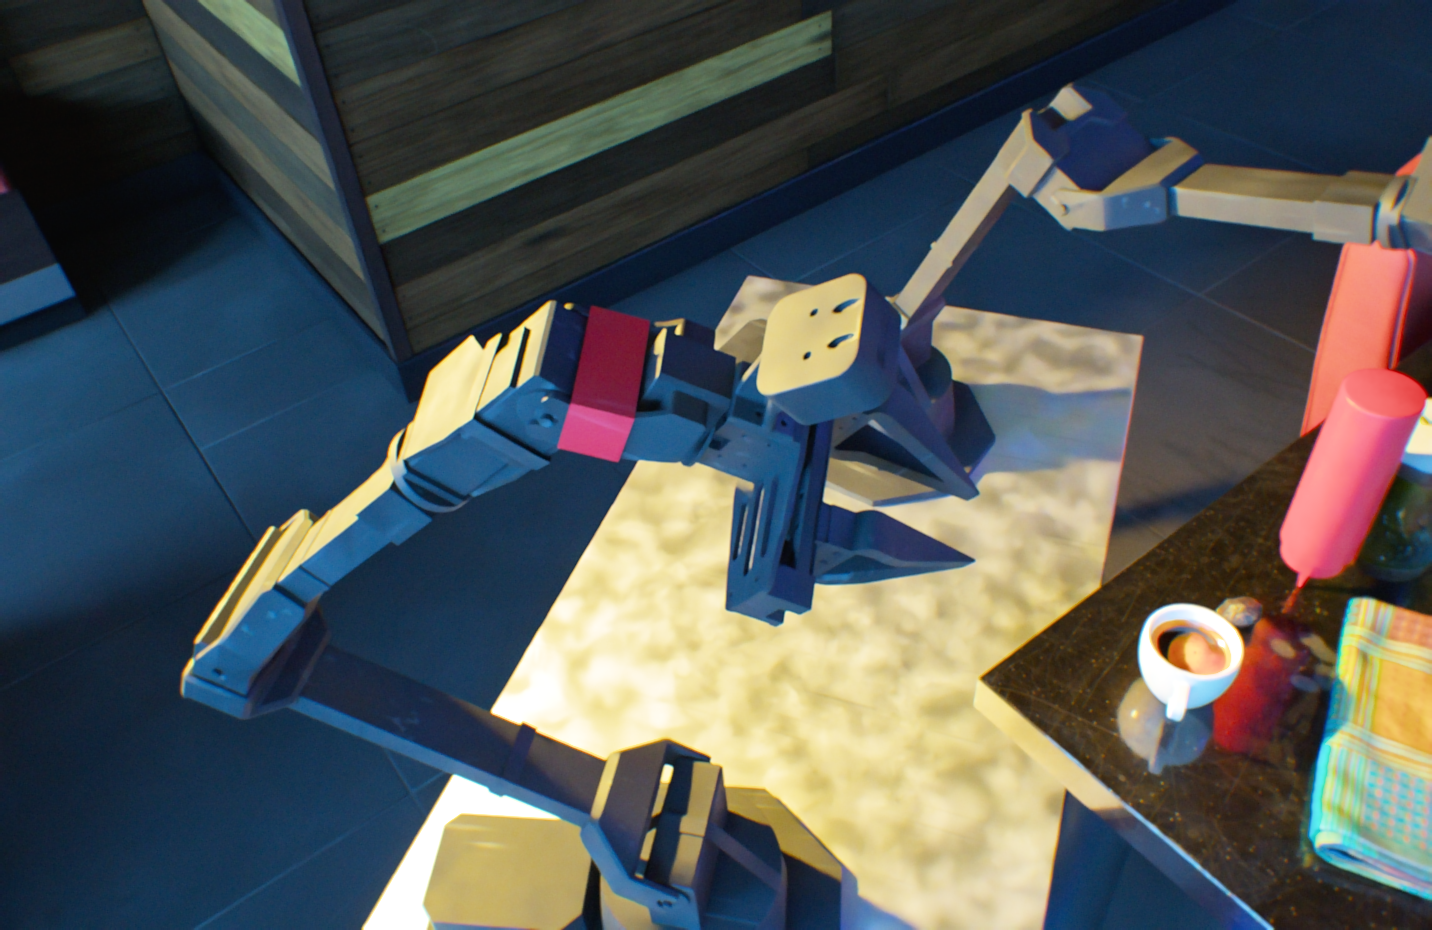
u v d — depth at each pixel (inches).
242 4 78.34
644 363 19.55
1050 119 33.60
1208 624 33.16
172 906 61.88
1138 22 123.11
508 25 79.96
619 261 97.02
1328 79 117.55
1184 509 76.48
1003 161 34.15
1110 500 43.28
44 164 111.01
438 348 90.29
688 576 42.30
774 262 101.84
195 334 101.33
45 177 111.66
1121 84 120.52
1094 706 33.65
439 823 35.76
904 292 40.67
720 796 30.29
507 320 92.93
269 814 65.51
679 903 28.25
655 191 95.95
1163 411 83.58
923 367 44.94
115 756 69.30
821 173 105.93
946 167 111.23
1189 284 94.42
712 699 38.27
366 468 86.44
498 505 82.32
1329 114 112.42
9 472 89.63
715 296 98.90
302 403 92.84
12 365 100.29
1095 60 122.07
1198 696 32.00
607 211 94.01
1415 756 31.06
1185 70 121.58
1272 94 116.25
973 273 98.11
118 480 87.84
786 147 102.38
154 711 71.52
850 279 17.06
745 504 20.69
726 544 43.31
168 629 76.37
